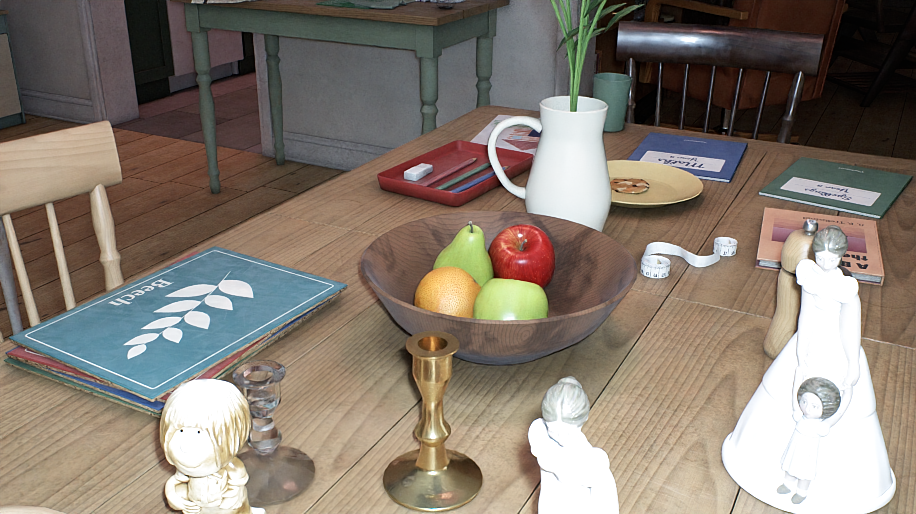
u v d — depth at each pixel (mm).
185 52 5131
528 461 780
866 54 5135
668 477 761
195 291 1031
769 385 743
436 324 845
